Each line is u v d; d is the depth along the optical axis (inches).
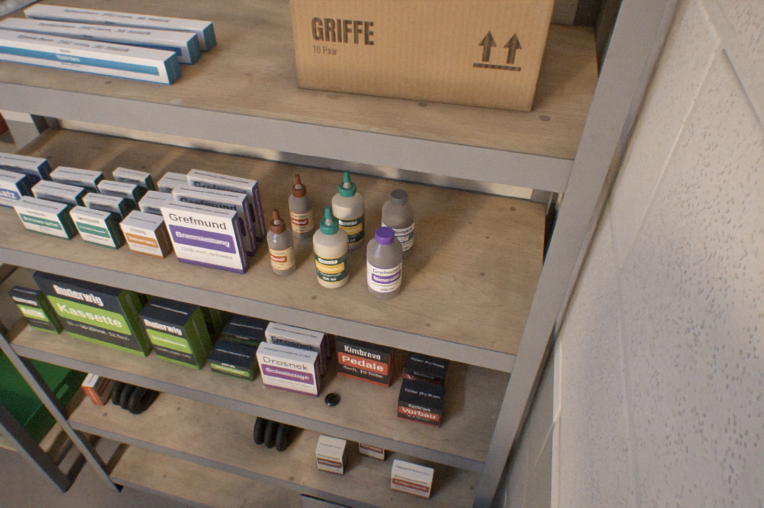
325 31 25.92
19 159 43.67
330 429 45.50
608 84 20.68
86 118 29.27
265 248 40.04
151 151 49.65
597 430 20.70
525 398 35.22
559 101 27.10
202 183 38.21
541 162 23.76
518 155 23.83
